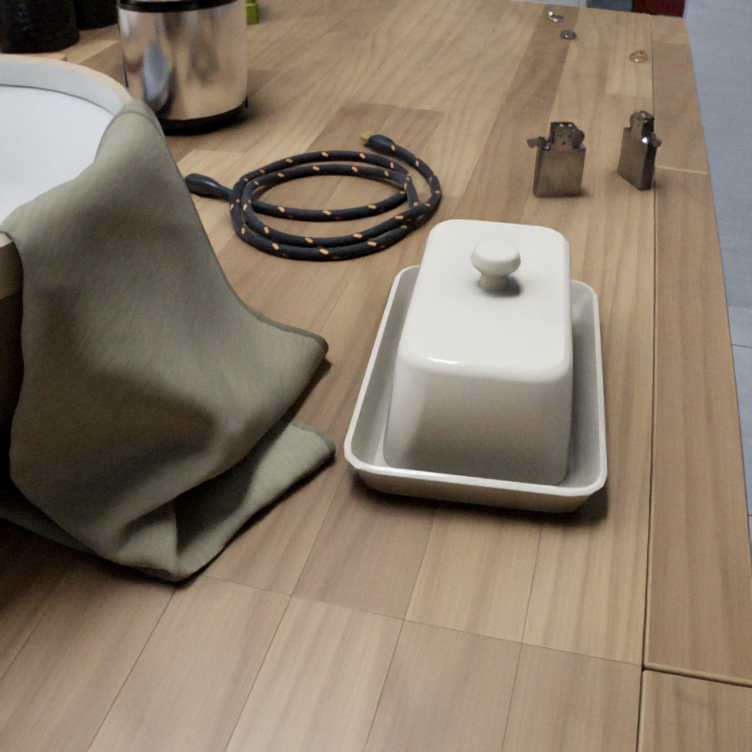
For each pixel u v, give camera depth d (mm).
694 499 393
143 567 359
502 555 368
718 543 371
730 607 343
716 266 563
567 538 375
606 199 640
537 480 387
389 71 877
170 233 369
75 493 356
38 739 297
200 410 351
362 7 1092
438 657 327
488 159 697
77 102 446
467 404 374
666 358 480
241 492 385
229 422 364
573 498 371
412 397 379
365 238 575
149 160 354
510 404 371
